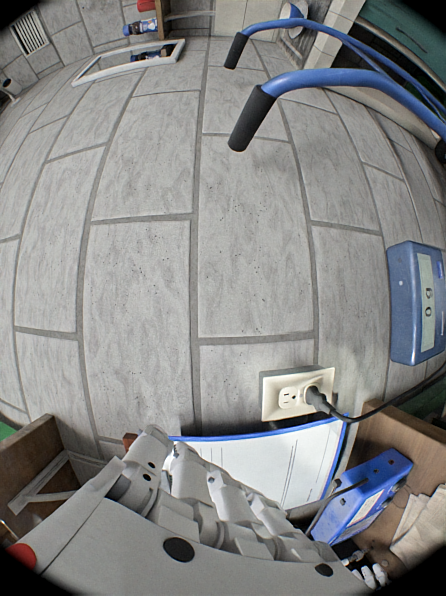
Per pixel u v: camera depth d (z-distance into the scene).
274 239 0.305
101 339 0.271
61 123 0.304
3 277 0.260
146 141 0.309
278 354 0.289
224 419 0.273
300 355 0.291
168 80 0.336
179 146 0.312
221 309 0.289
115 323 0.275
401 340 0.240
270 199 0.312
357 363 0.296
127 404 0.263
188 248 0.294
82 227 0.284
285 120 0.342
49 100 0.312
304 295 0.300
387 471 0.130
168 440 0.067
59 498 0.116
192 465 0.057
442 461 0.072
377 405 0.254
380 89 0.096
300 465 0.213
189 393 0.273
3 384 0.235
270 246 0.303
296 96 0.358
